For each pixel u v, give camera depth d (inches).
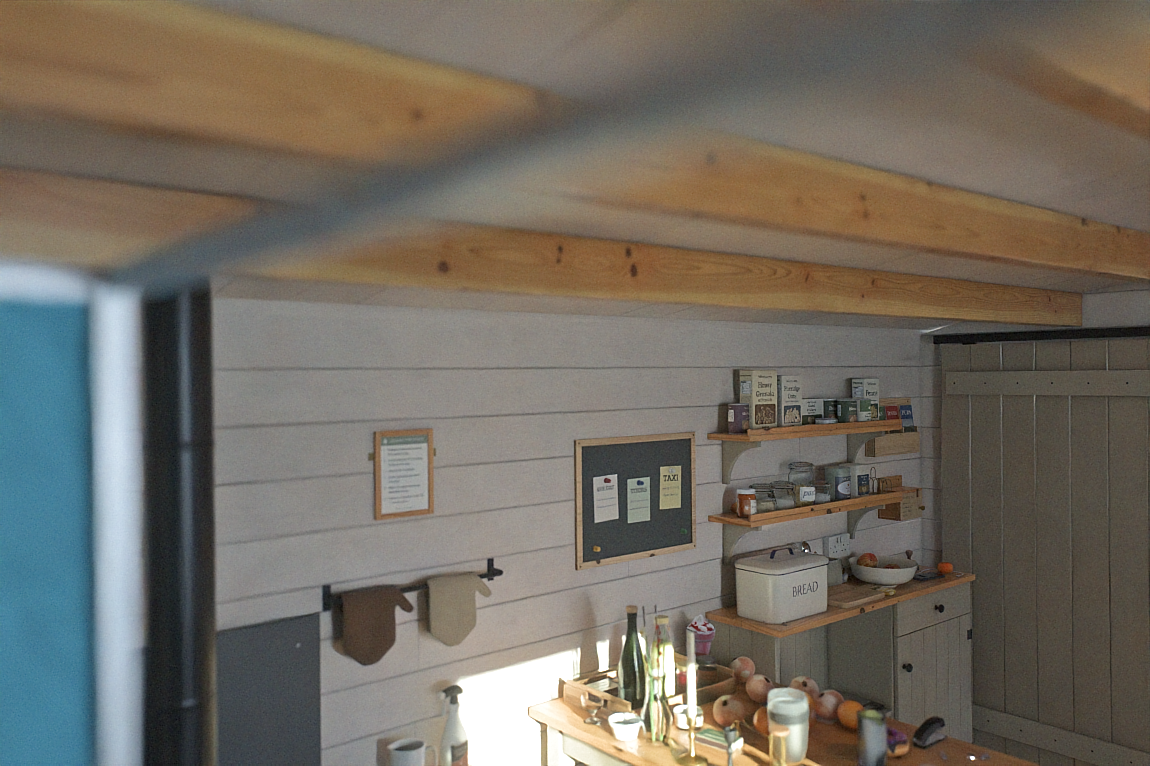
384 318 100.08
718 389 135.02
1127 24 6.58
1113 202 92.92
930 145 69.03
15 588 26.65
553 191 52.97
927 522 170.07
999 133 68.40
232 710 88.66
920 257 107.81
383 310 100.00
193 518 71.18
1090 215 97.33
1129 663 143.33
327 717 96.06
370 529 99.10
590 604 119.18
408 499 101.62
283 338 92.85
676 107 9.19
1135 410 141.97
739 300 95.33
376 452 98.82
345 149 43.74
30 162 53.65
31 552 26.88
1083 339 149.26
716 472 134.75
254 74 40.97
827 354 152.20
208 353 72.45
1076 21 6.48
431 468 103.18
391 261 69.52
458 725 101.43
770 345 142.67
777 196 64.68
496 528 109.67
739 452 132.81
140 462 84.34
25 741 26.84
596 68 49.88
